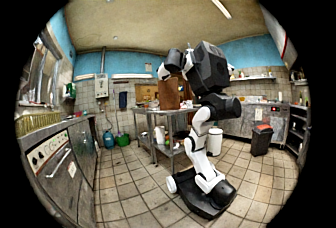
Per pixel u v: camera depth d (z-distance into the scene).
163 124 3.098
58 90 0.851
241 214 0.258
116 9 0.668
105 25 0.981
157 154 1.705
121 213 0.492
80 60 1.502
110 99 2.159
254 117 1.219
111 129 2.229
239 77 1.675
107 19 0.837
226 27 1.109
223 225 0.250
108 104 2.142
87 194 0.464
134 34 1.591
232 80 1.797
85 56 1.562
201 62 0.465
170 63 0.487
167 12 0.984
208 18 1.006
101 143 2.084
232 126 1.692
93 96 1.898
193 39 1.934
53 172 0.161
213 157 1.334
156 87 8.898
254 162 0.830
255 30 0.653
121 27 1.224
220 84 0.450
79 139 0.771
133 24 1.230
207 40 1.882
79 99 1.685
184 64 0.529
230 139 1.826
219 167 1.053
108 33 1.270
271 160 0.624
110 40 1.553
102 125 2.090
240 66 1.649
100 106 2.029
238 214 0.279
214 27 1.256
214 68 0.421
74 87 1.435
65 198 0.156
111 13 0.722
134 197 0.732
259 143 0.877
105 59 1.917
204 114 0.543
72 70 1.357
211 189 0.500
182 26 1.423
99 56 1.801
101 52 1.805
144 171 1.214
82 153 0.753
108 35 1.339
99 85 1.783
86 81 1.733
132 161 1.485
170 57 0.496
